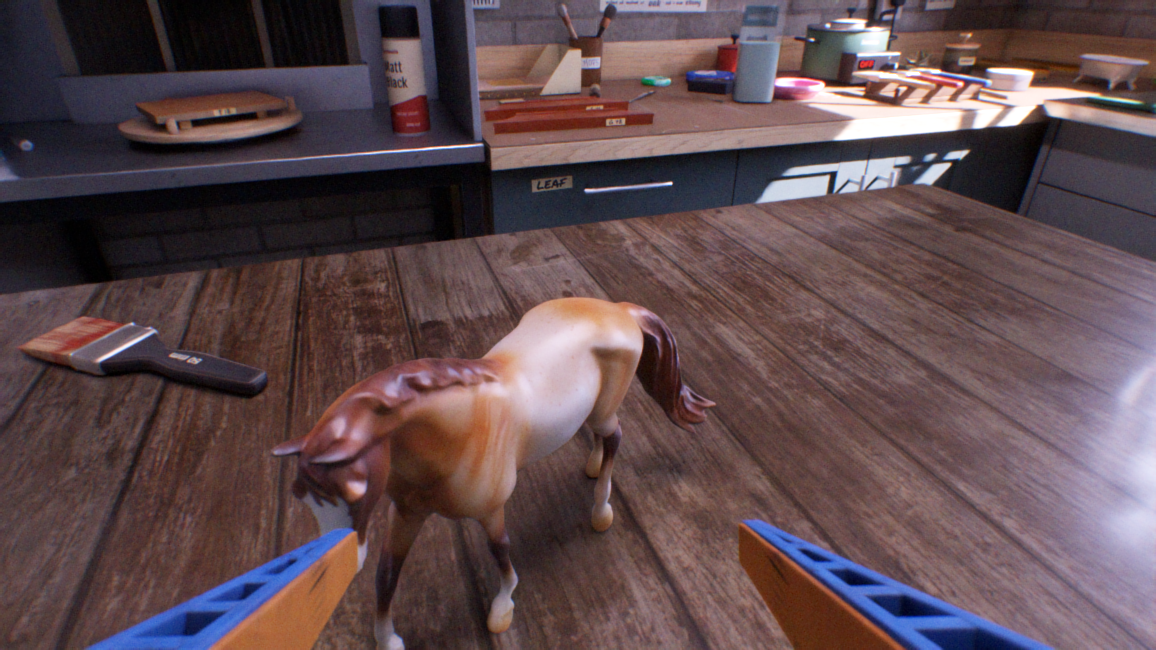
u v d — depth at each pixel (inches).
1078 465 14.44
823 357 18.55
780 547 4.66
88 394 17.03
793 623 4.29
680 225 28.35
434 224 67.41
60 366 18.26
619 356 10.43
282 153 38.65
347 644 10.64
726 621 10.99
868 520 13.01
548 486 13.91
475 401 8.47
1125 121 46.77
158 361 17.58
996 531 12.74
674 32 65.74
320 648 10.58
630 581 11.72
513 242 26.62
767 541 4.91
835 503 13.43
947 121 50.23
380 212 65.06
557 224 45.73
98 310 21.32
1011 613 11.11
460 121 45.43
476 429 8.48
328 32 49.53
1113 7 67.32
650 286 22.82
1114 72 57.81
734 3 66.26
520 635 10.77
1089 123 49.11
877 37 59.79
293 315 20.96
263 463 14.60
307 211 62.81
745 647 10.57
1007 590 11.52
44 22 44.85
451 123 46.32
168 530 12.84
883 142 51.21
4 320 20.72
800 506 13.36
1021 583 11.66
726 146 45.21
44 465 14.56
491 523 9.41
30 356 18.75
